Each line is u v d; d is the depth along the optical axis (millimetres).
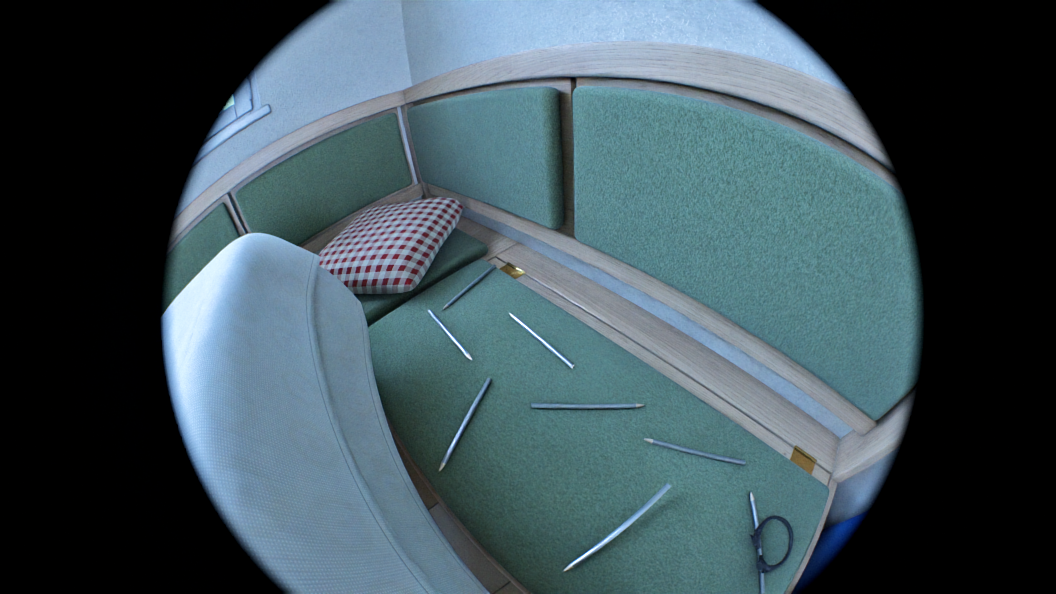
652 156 299
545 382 418
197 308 136
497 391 411
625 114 286
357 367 337
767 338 305
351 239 577
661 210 337
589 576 225
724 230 285
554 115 374
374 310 558
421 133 661
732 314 334
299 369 193
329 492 118
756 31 138
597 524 271
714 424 342
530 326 497
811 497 222
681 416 359
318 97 487
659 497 265
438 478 318
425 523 222
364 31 436
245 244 218
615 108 289
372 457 247
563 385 413
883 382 165
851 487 278
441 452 345
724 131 216
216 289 139
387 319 531
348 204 710
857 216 145
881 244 131
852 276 175
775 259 250
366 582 78
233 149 361
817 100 123
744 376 426
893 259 122
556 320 503
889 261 128
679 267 365
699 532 242
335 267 534
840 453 265
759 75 154
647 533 255
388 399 404
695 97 237
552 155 421
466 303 548
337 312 354
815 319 235
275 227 555
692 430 342
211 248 399
